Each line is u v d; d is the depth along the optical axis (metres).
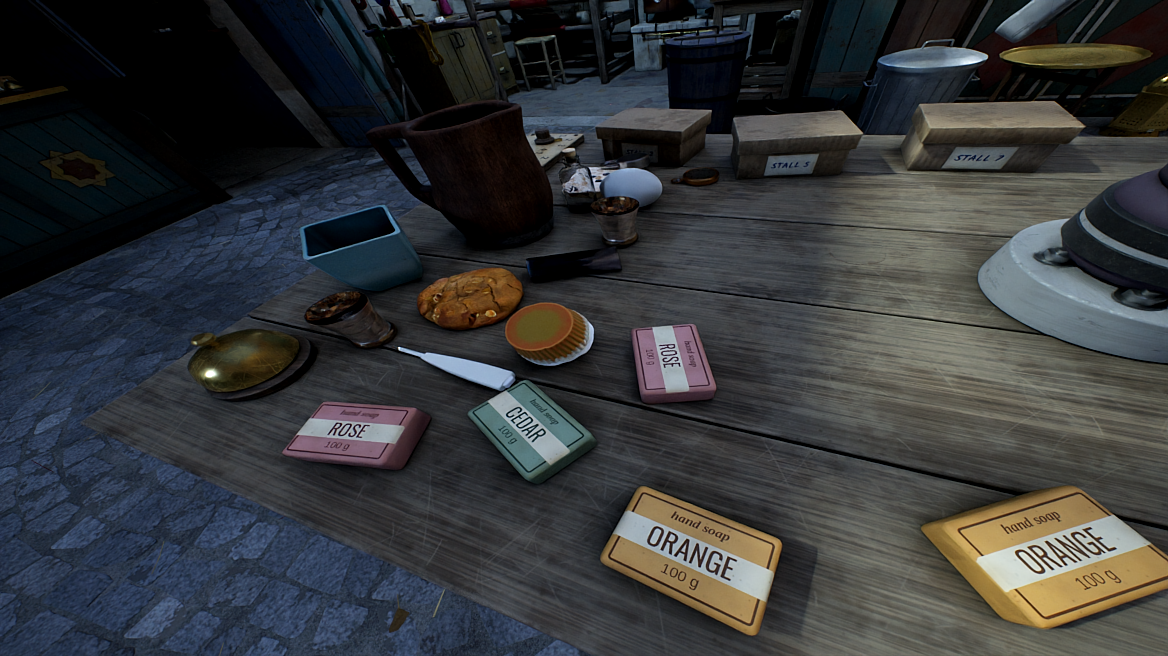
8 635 0.833
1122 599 0.168
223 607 0.829
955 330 0.314
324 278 0.472
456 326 0.365
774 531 0.222
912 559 0.206
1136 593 0.169
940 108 0.504
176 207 2.399
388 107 3.161
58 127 1.927
